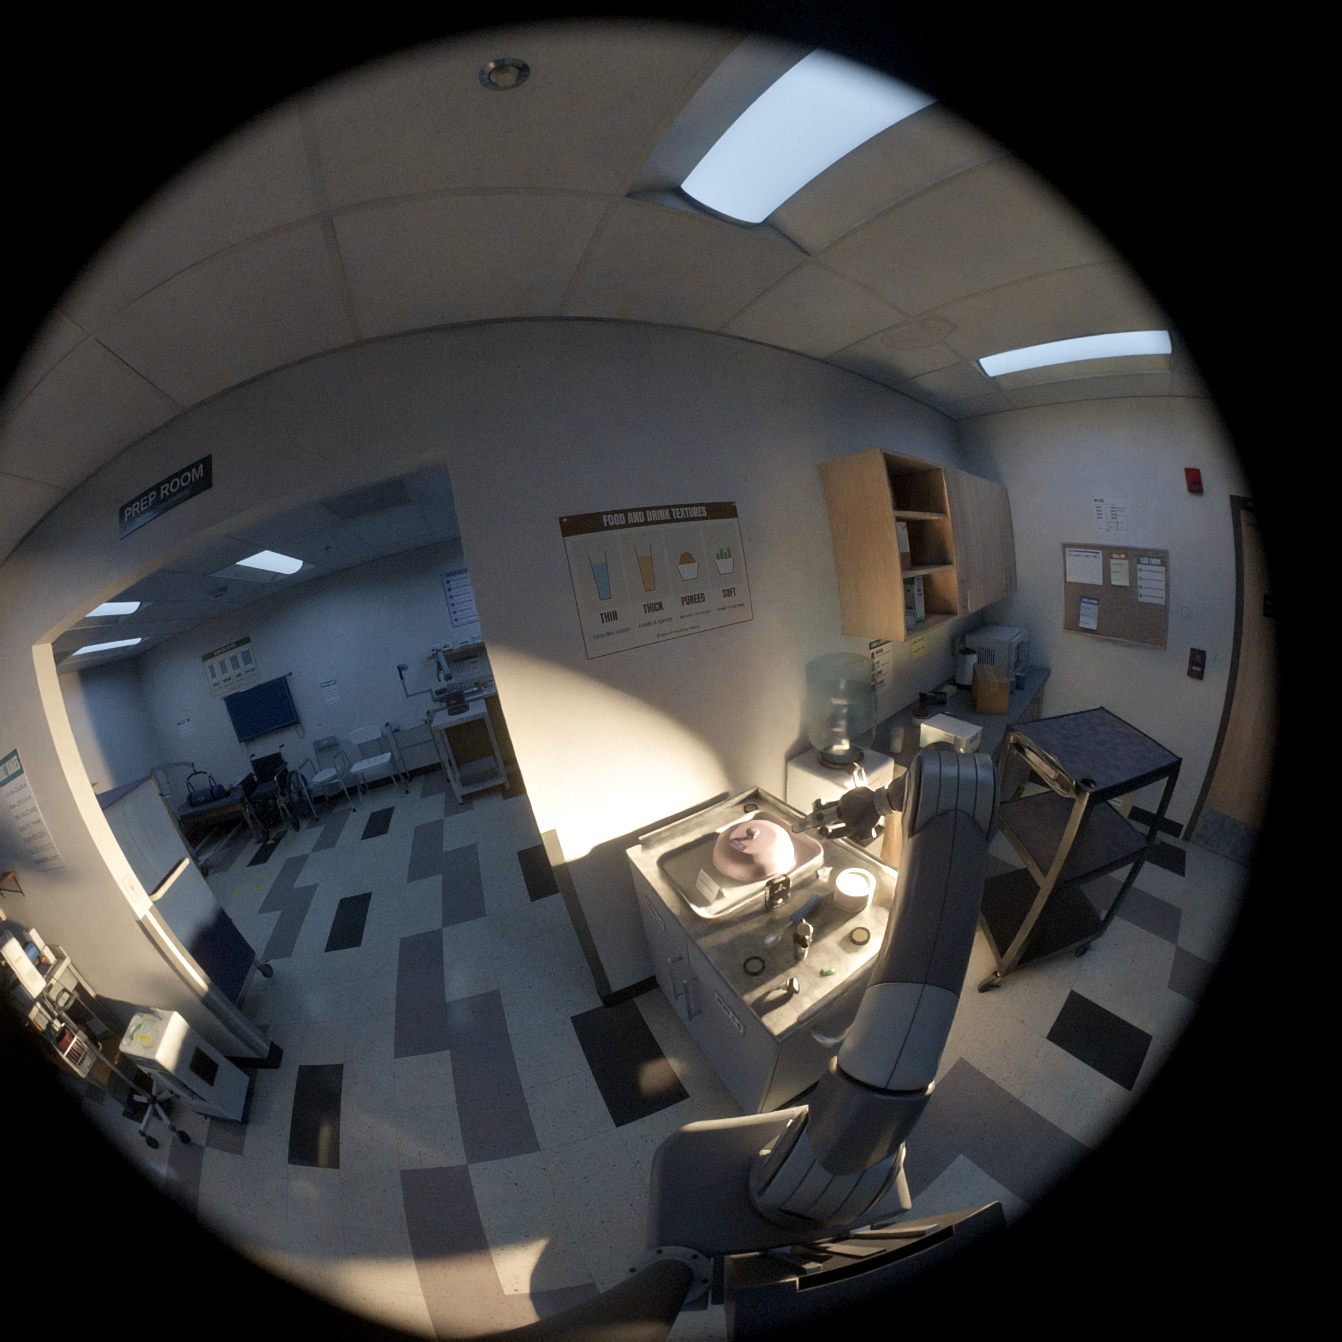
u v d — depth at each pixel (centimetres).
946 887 23.4
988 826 24.2
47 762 45.9
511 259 59.3
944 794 27.7
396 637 429.3
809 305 84.3
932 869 25.3
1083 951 65.3
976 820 25.1
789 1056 59.4
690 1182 20.9
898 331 88.7
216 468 66.7
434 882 259.1
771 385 120.0
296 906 231.0
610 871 133.1
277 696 379.6
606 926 137.9
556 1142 84.1
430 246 47.0
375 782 447.3
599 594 113.6
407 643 435.2
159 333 24.8
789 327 100.5
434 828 336.3
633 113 17.9
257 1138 50.9
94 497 45.6
